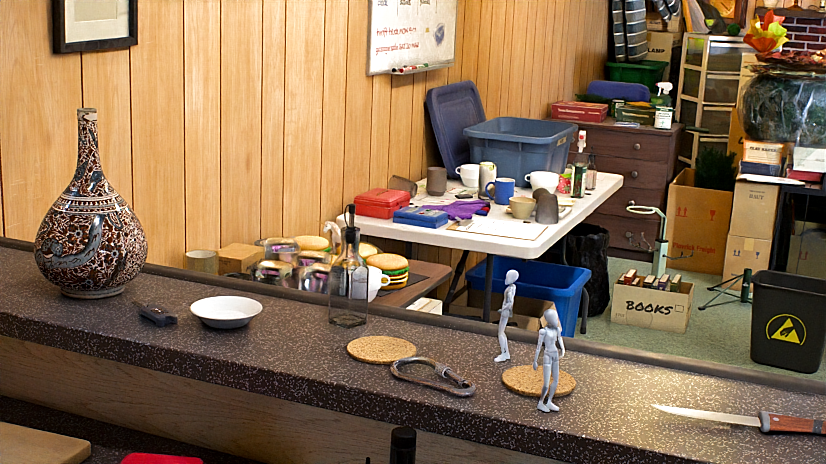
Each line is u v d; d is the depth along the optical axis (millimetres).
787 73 5193
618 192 5982
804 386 1375
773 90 5356
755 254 5463
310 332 1514
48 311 1548
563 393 1323
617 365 1439
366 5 3692
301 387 1351
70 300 1604
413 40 4121
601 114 6004
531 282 4727
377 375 1363
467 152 4588
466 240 3440
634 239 6005
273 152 3211
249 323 1539
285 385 1360
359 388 1318
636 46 7509
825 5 8191
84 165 1589
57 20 2214
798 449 1196
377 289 2688
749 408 1309
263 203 3197
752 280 4389
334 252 3136
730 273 5537
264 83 3102
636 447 1186
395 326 1557
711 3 8496
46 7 2200
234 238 3063
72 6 2263
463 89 4688
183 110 2730
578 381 1374
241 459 1554
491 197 3980
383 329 1541
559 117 6070
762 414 1251
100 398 1654
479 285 4452
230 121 2954
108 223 1577
